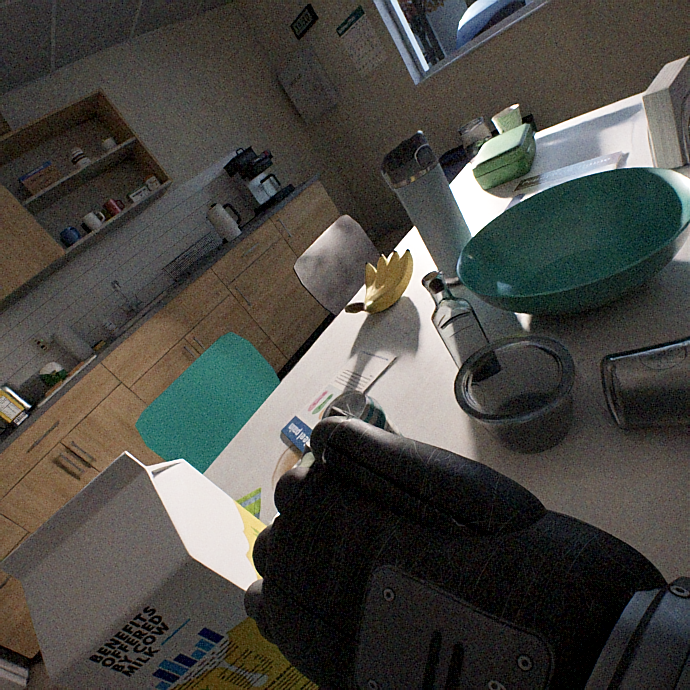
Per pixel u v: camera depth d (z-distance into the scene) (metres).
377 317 0.729
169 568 0.156
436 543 0.084
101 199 2.275
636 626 0.058
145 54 2.421
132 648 0.154
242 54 2.885
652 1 1.520
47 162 1.908
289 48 2.859
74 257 2.190
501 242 0.562
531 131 0.905
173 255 2.571
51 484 1.648
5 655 1.534
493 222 0.561
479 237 0.557
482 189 0.926
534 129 2.174
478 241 0.556
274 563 0.106
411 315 0.659
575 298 0.356
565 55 1.898
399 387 0.524
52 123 1.940
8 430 1.791
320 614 0.093
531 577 0.071
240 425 1.089
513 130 0.930
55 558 0.169
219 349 1.076
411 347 0.583
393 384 0.537
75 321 2.196
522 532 0.078
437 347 0.543
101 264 2.286
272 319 2.410
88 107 2.075
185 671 0.169
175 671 0.166
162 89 2.503
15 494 1.555
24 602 1.550
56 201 2.115
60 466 1.674
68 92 2.140
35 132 1.891
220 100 2.778
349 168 3.410
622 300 0.404
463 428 0.404
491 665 0.067
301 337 2.552
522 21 1.900
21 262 1.779
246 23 2.901
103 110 2.137
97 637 0.147
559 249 0.526
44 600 0.159
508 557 0.075
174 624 0.161
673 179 0.385
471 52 2.166
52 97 2.086
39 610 0.157
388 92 2.669
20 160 1.992
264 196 2.765
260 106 2.996
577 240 0.512
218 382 1.067
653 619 0.055
